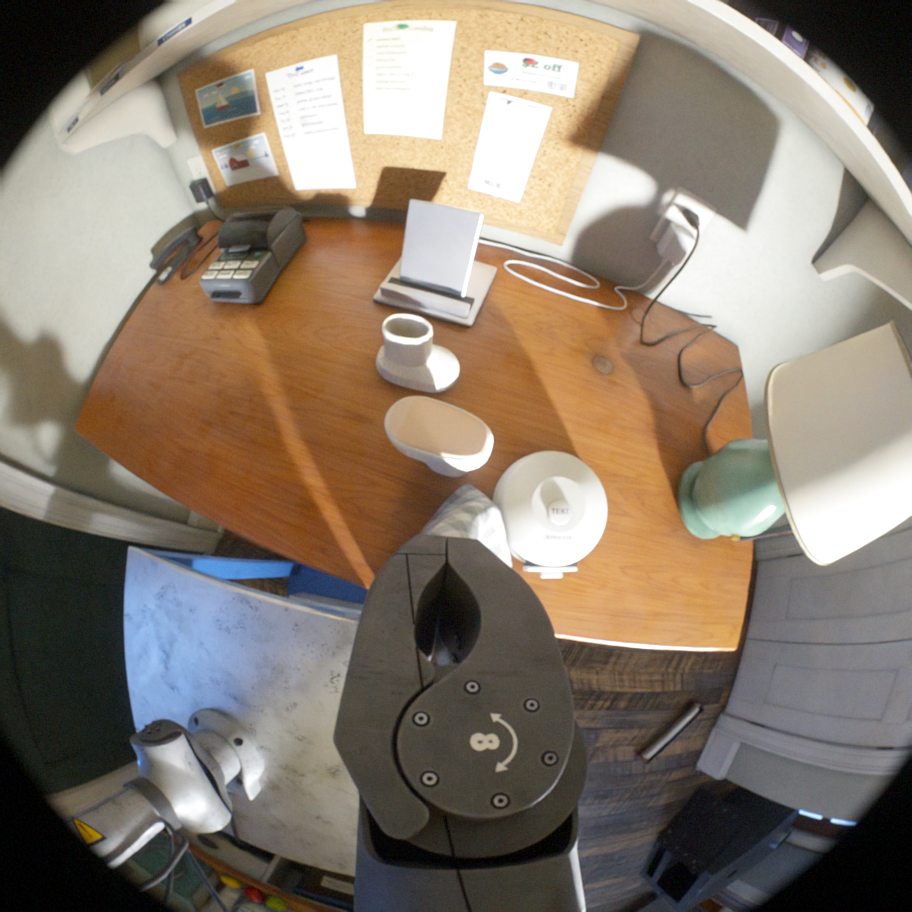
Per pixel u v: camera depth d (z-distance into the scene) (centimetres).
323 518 35.5
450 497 37.2
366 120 30.5
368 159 37.7
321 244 48.8
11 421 18.0
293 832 18.3
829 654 51.6
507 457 39.4
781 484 18.7
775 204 22.8
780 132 12.0
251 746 21.9
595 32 12.0
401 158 37.1
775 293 36.1
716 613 35.0
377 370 41.6
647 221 37.8
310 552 34.3
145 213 35.4
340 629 28.6
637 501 39.1
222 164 35.9
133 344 40.6
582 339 45.9
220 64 13.8
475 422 30.6
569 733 6.4
